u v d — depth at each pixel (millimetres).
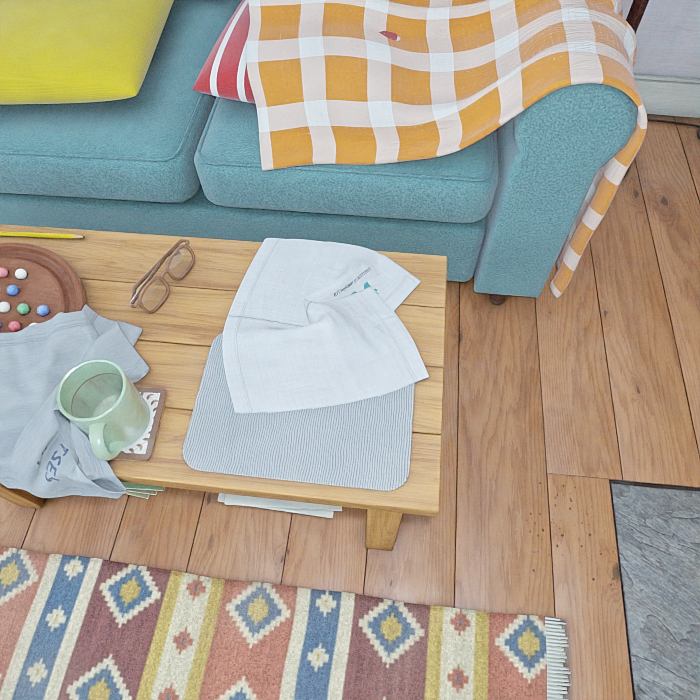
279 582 1013
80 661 945
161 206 1095
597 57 762
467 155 942
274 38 915
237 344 758
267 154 951
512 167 893
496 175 942
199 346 768
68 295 798
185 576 1015
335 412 711
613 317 1293
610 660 937
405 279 817
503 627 962
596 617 972
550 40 814
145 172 980
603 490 1087
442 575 1013
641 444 1134
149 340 776
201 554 1040
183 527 1065
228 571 1024
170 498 1094
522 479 1102
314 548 1042
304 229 1098
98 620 978
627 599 986
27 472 669
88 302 810
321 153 946
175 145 981
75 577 1016
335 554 1036
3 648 956
